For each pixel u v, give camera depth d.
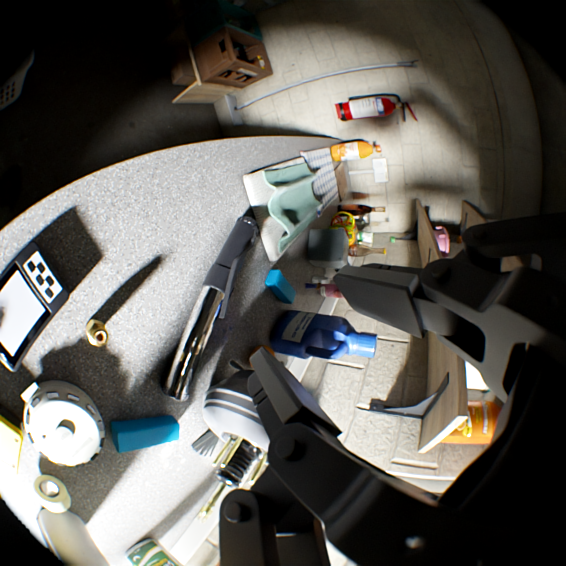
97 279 0.184
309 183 0.586
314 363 0.635
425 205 1.056
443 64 0.445
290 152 0.538
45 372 0.117
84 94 0.396
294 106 1.019
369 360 0.587
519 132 0.419
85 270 0.169
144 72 0.626
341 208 0.935
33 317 0.101
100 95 0.482
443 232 0.705
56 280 0.124
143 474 0.206
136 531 0.139
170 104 0.888
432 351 0.475
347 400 0.503
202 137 1.183
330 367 0.607
